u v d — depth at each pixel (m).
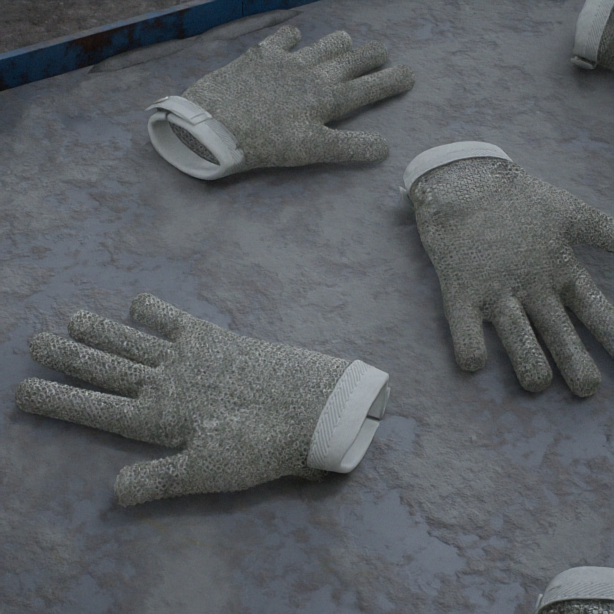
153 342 0.829
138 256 0.904
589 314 0.868
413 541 0.738
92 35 1.052
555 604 0.669
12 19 2.659
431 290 0.885
